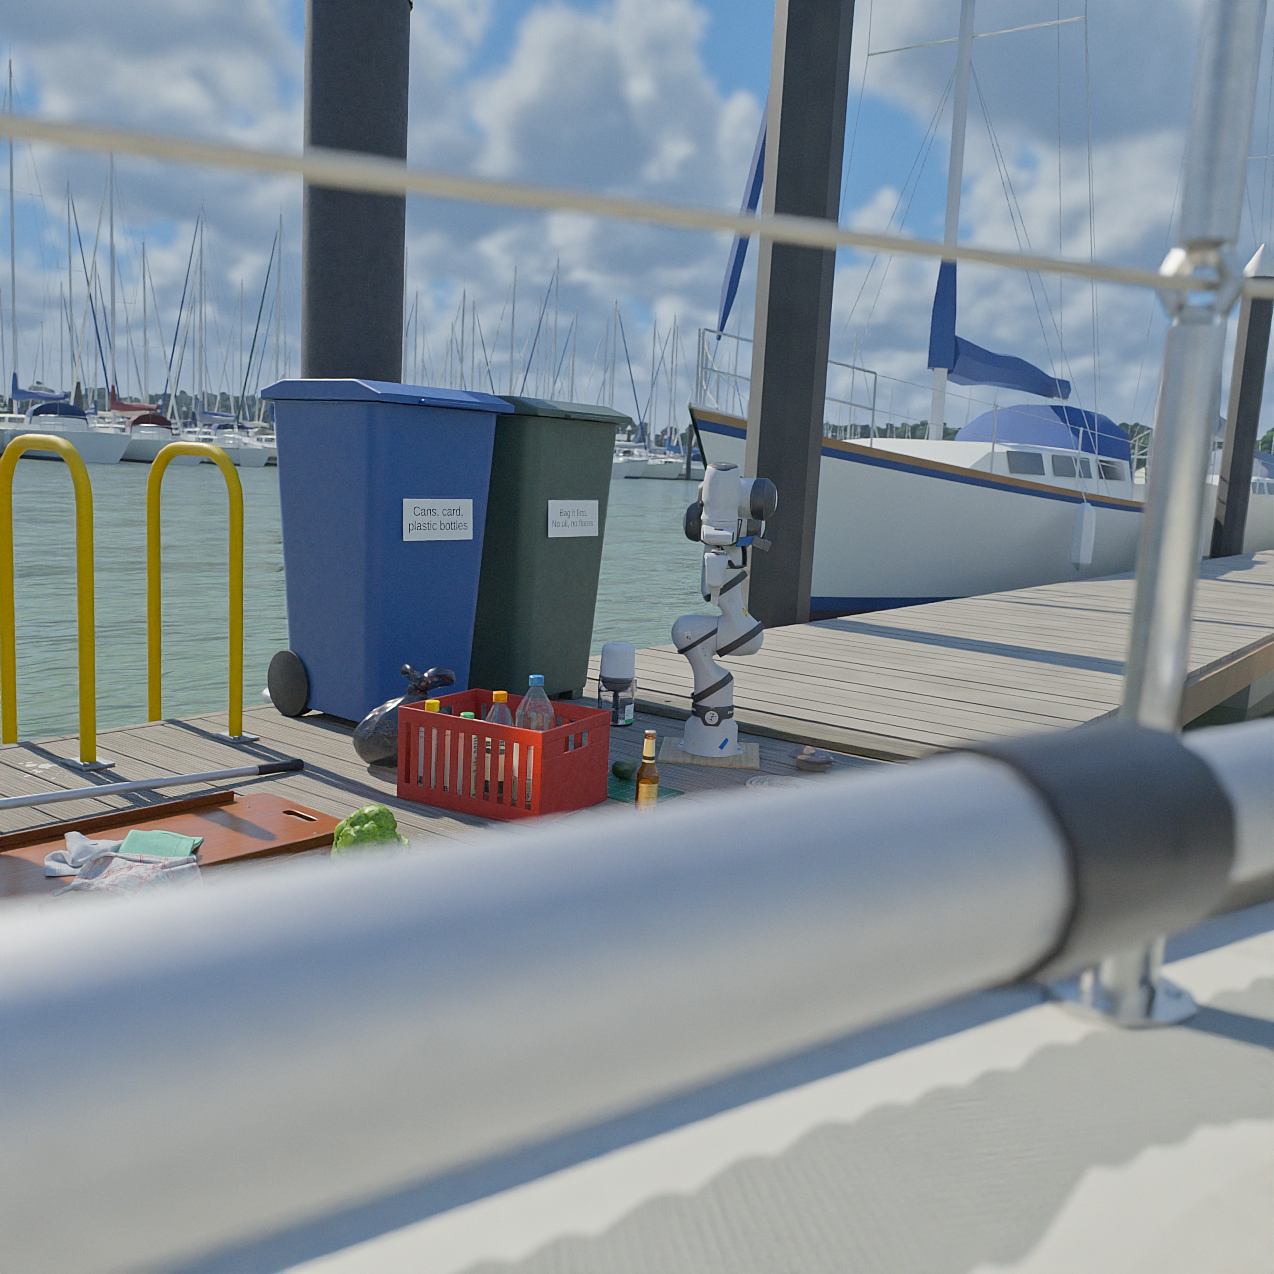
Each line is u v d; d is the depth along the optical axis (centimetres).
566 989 18.2
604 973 18.6
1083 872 25.6
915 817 24.1
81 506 283.9
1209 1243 34.5
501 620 380.1
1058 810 26.0
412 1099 16.6
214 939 16.0
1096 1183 37.7
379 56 384.5
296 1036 15.7
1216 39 45.3
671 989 19.3
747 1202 37.4
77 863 213.9
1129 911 26.9
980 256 39.7
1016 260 40.7
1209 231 46.0
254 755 312.0
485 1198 38.2
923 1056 46.9
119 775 287.1
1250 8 44.9
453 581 348.9
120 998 14.8
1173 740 30.3
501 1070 17.4
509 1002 17.6
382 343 400.0
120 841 227.1
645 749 261.7
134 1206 14.5
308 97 388.8
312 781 290.9
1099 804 26.7
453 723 270.4
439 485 338.0
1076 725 30.4
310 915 16.9
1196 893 28.7
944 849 23.9
